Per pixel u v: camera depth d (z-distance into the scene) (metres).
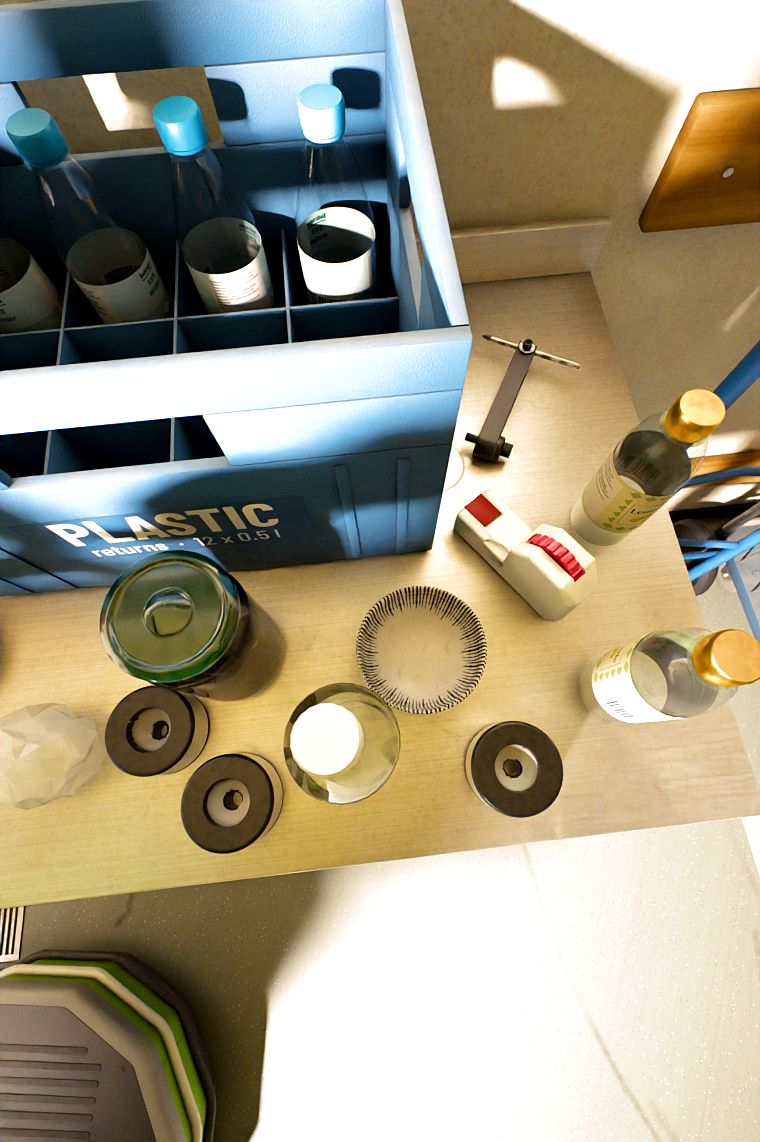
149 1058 0.867
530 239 0.550
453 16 0.391
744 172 0.510
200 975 1.115
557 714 0.437
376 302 0.442
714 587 1.387
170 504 0.343
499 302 0.585
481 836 0.408
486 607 0.469
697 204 0.536
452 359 0.242
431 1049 1.068
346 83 0.372
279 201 0.445
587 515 0.455
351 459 0.315
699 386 0.872
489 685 0.446
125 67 0.350
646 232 0.562
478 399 0.543
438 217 0.256
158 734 0.429
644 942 1.125
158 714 0.419
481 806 0.415
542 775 0.386
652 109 0.466
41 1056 0.861
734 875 1.165
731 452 1.111
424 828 0.410
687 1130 1.021
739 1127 1.022
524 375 0.521
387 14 0.323
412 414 0.279
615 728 0.433
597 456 0.519
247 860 0.404
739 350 0.796
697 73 0.444
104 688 0.449
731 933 1.129
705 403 0.331
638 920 1.139
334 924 1.143
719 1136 1.018
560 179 0.517
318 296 0.457
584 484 0.508
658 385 0.857
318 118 0.338
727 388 0.535
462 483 0.510
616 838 1.192
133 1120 0.832
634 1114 1.030
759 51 0.434
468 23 0.396
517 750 0.406
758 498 1.377
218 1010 1.094
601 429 0.529
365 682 0.448
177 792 0.421
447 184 0.509
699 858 1.177
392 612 0.451
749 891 1.154
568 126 0.472
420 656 0.450
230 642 0.314
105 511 0.342
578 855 1.182
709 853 1.180
